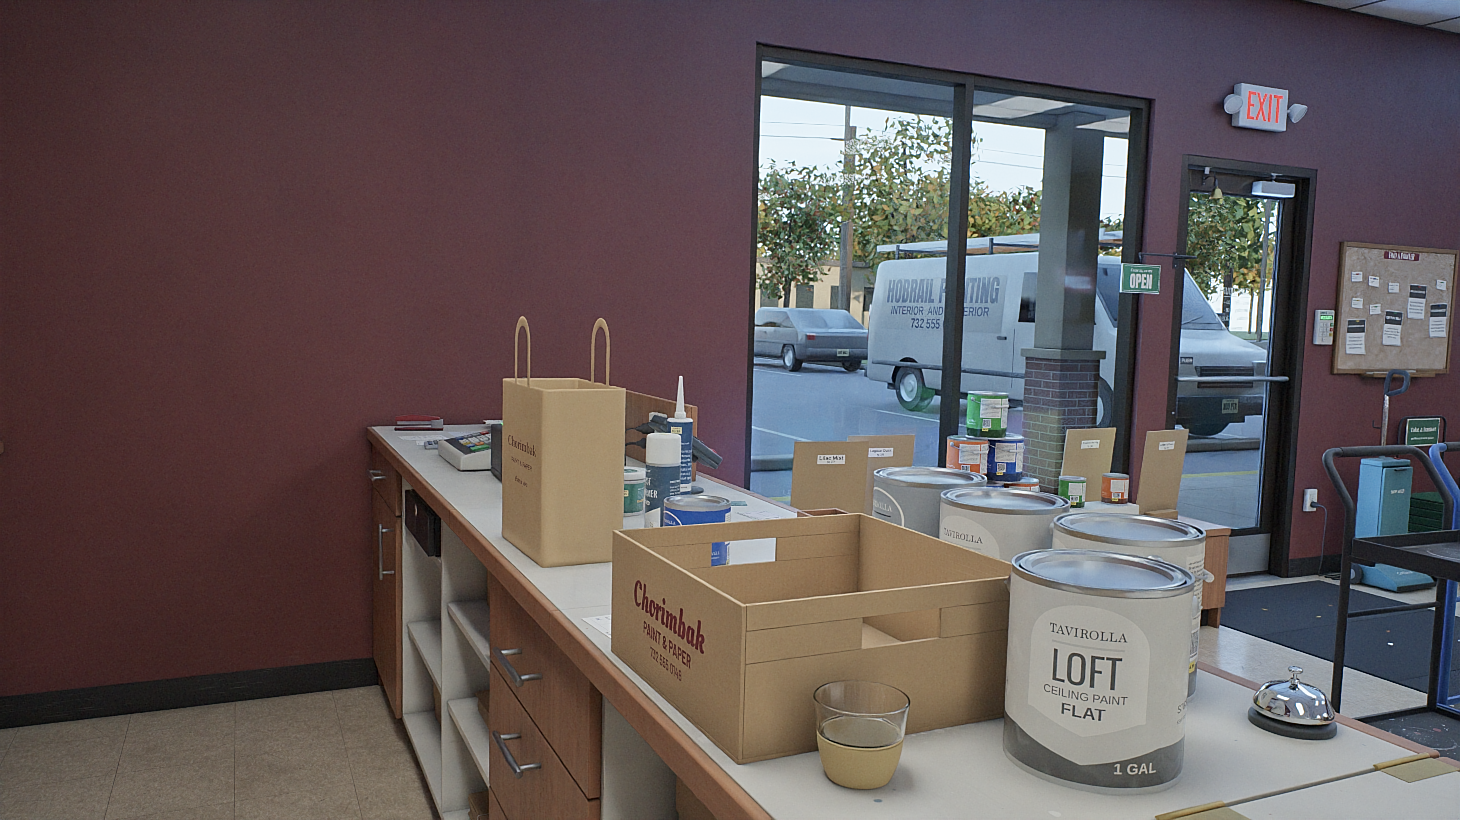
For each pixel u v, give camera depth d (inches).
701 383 165.28
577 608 60.29
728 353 166.73
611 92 155.09
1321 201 219.56
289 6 136.48
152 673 136.95
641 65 156.60
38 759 122.18
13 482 128.72
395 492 123.95
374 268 143.70
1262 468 224.14
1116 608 37.79
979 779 39.35
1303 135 215.59
